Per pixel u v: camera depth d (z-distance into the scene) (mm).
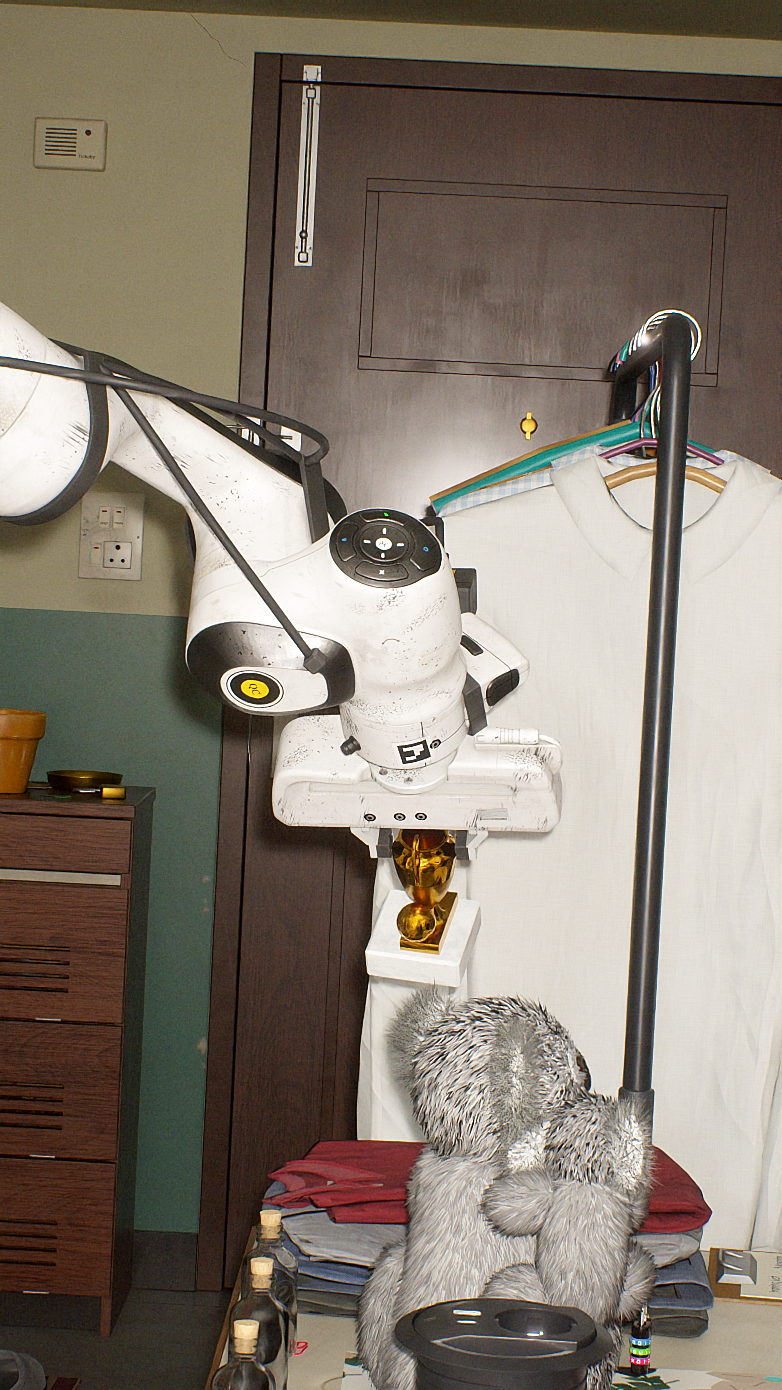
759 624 2733
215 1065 5297
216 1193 5308
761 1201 2762
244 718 5264
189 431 2013
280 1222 2174
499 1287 1959
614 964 2768
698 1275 2297
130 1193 5211
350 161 5211
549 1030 2033
